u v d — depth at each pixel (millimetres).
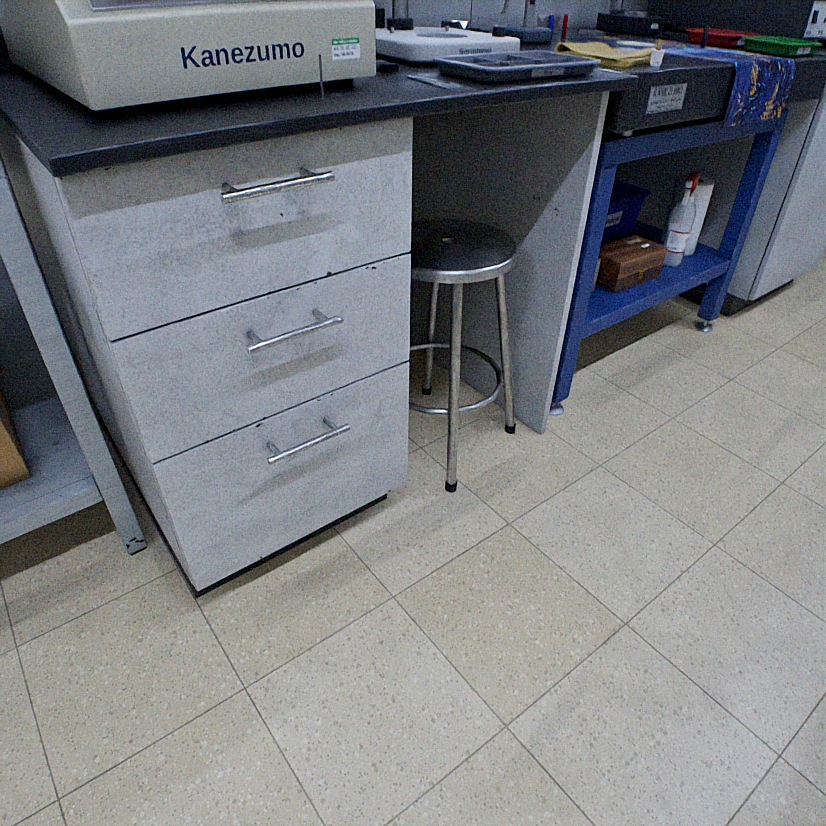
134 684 947
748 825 786
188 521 882
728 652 1000
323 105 691
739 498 1294
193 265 688
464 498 1290
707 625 1043
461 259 1071
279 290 783
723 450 1422
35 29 703
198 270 695
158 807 803
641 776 843
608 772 849
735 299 1920
